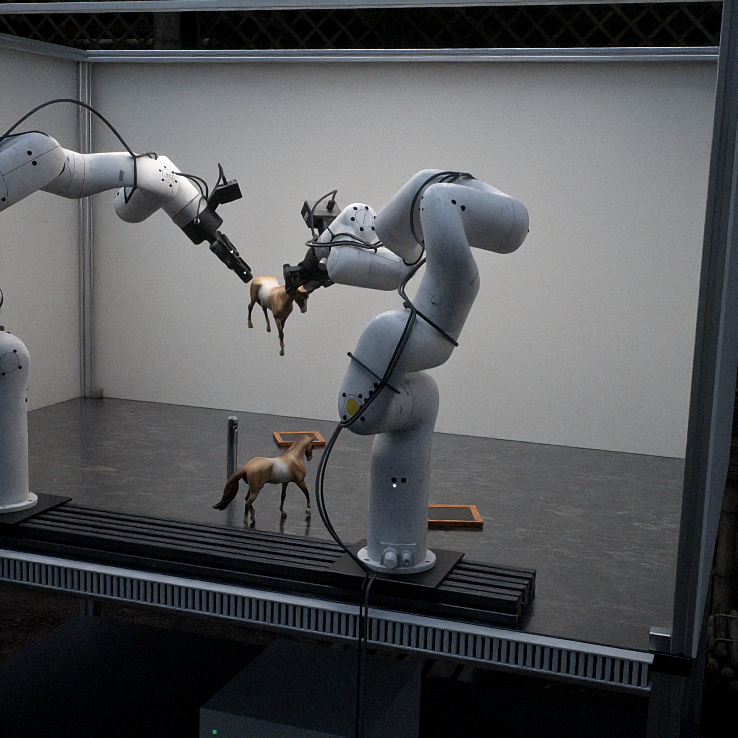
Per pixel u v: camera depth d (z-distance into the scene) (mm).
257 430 2962
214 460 2637
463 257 1651
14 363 2001
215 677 3000
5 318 2967
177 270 3193
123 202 2187
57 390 3215
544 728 2781
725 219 1516
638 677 1618
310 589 1814
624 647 1647
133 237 3224
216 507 2124
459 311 1691
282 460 2170
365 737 2232
